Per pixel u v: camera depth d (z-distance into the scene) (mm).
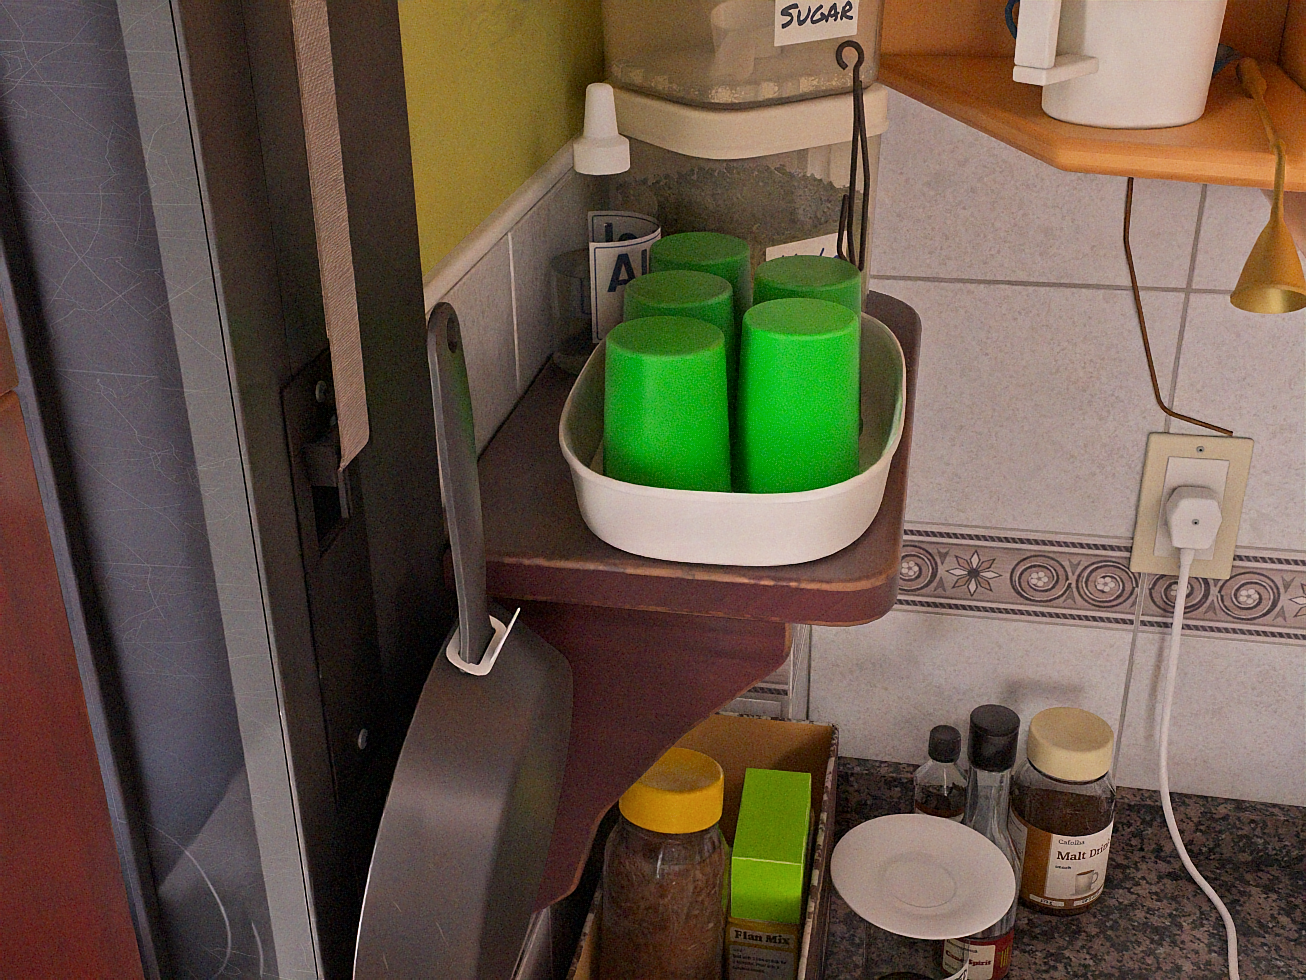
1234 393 1046
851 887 927
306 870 486
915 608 1170
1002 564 1139
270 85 416
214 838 499
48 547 373
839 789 1237
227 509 429
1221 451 1060
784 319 595
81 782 397
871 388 714
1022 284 1043
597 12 873
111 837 414
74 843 396
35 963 382
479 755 510
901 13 965
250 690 457
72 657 388
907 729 1222
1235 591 1112
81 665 476
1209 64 765
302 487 453
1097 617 1143
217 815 494
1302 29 881
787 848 878
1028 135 783
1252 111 799
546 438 688
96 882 408
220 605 445
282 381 437
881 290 1062
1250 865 1192
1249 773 1178
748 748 1051
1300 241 823
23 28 385
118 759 483
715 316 623
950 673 1191
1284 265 674
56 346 425
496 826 505
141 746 487
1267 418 1050
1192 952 1107
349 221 478
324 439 459
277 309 431
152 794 495
